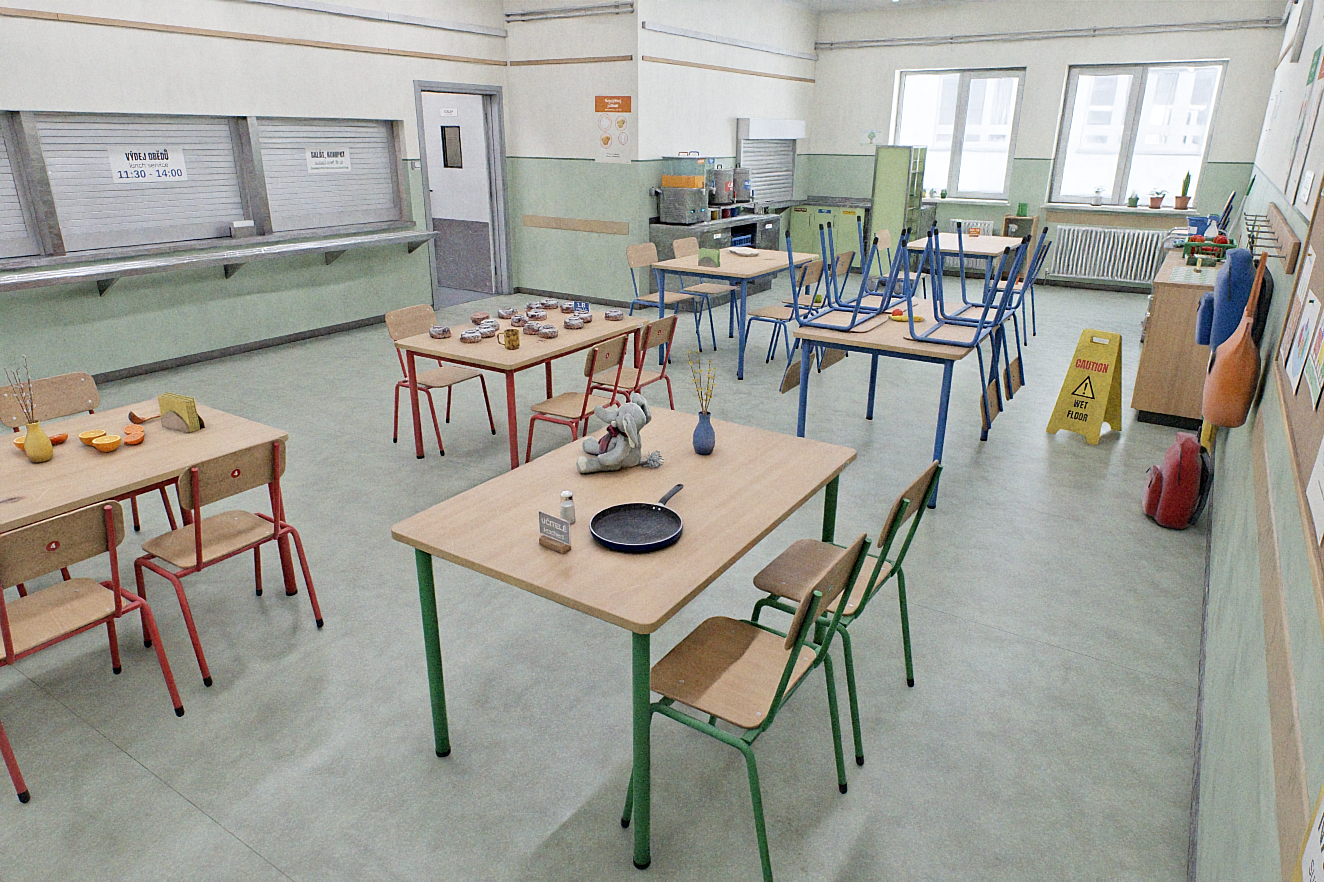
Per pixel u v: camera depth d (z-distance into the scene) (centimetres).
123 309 569.3
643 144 771.2
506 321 467.1
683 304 809.9
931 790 220.5
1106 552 347.6
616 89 761.1
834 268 443.0
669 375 596.4
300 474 419.4
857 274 1035.6
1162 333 486.2
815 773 226.0
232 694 255.7
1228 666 209.5
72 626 223.3
